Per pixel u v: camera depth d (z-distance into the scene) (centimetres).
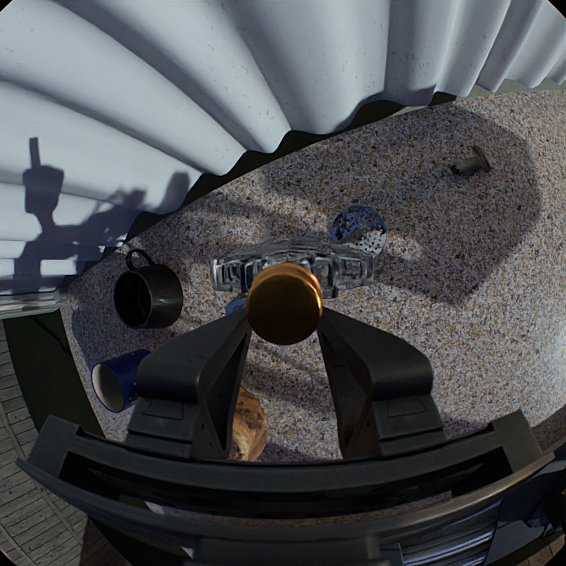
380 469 5.2
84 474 5.2
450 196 29.4
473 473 5.6
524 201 26.0
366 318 33.1
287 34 15.2
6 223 20.5
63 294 47.9
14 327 204.5
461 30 14.8
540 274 25.7
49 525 138.5
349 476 5.1
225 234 37.7
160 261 41.0
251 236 36.7
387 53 20.9
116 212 37.4
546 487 19.1
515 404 26.8
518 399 26.7
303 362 35.5
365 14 14.9
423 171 30.2
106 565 161.5
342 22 15.0
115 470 5.1
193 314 39.7
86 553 153.5
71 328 49.6
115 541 196.4
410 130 30.2
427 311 30.9
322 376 34.9
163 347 8.3
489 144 26.9
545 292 25.5
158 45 12.7
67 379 169.0
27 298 40.4
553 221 24.4
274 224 35.8
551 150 23.1
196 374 7.0
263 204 36.1
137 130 21.3
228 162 35.5
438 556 25.3
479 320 28.9
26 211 22.6
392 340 8.7
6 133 11.1
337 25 15.0
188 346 8.6
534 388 25.8
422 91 25.8
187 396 6.9
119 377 32.9
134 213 41.0
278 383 36.5
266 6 12.0
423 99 27.7
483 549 23.9
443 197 29.7
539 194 24.9
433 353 30.8
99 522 198.3
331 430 34.7
